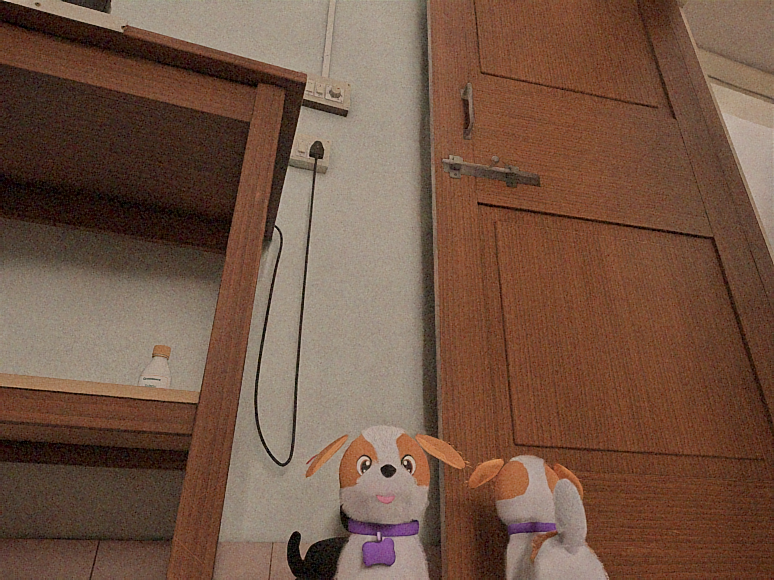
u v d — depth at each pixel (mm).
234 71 775
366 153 1459
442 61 1451
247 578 924
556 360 1107
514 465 798
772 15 3032
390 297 1282
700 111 1610
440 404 1014
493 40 1550
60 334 1005
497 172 1306
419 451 589
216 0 1526
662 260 1302
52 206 1043
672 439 1083
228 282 634
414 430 1154
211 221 1142
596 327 1168
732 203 1450
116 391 551
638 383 1126
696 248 1357
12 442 853
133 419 548
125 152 948
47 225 1087
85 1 772
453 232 1194
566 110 1474
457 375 1038
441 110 1364
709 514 1023
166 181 1025
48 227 1085
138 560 884
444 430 982
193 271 1146
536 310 1153
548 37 1616
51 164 984
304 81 792
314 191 1345
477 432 994
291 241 1259
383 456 554
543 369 1091
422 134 1564
